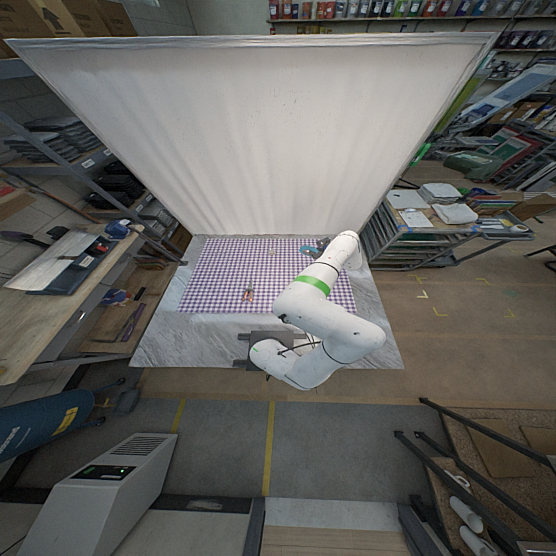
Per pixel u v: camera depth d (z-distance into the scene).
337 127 0.659
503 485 0.965
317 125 0.654
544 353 1.536
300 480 1.102
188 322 0.942
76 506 0.762
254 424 1.267
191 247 1.291
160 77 0.536
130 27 1.418
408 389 1.386
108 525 0.751
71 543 0.706
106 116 0.633
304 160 0.786
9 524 0.890
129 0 1.769
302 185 0.918
